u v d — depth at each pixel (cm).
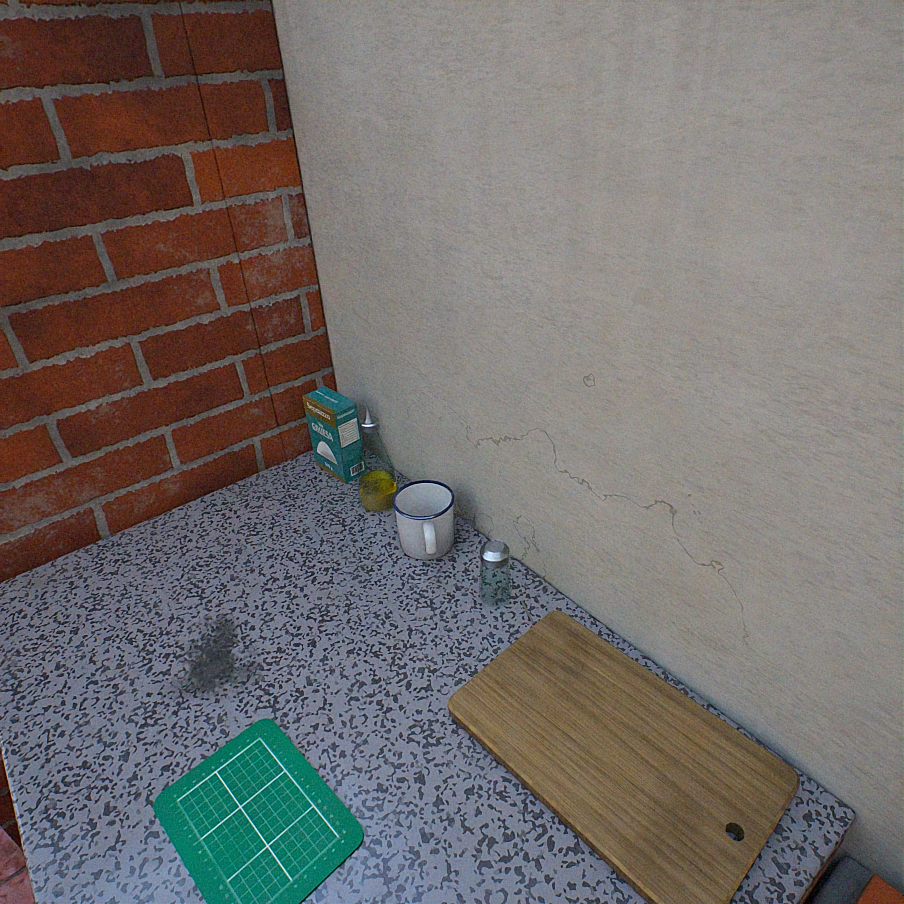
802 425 48.3
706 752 61.6
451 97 64.0
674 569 65.0
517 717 65.6
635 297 55.8
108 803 61.8
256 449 108.5
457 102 63.6
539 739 63.4
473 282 72.5
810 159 41.0
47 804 62.0
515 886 54.3
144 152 80.2
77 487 92.0
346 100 78.2
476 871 55.4
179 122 81.3
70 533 94.0
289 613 81.2
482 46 58.4
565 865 55.5
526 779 60.3
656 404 58.5
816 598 53.2
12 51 68.6
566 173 56.5
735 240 46.8
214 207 88.2
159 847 58.2
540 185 59.3
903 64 35.5
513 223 64.0
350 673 73.2
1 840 141.6
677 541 63.1
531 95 56.2
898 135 36.9
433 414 91.0
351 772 63.3
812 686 57.0
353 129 79.4
